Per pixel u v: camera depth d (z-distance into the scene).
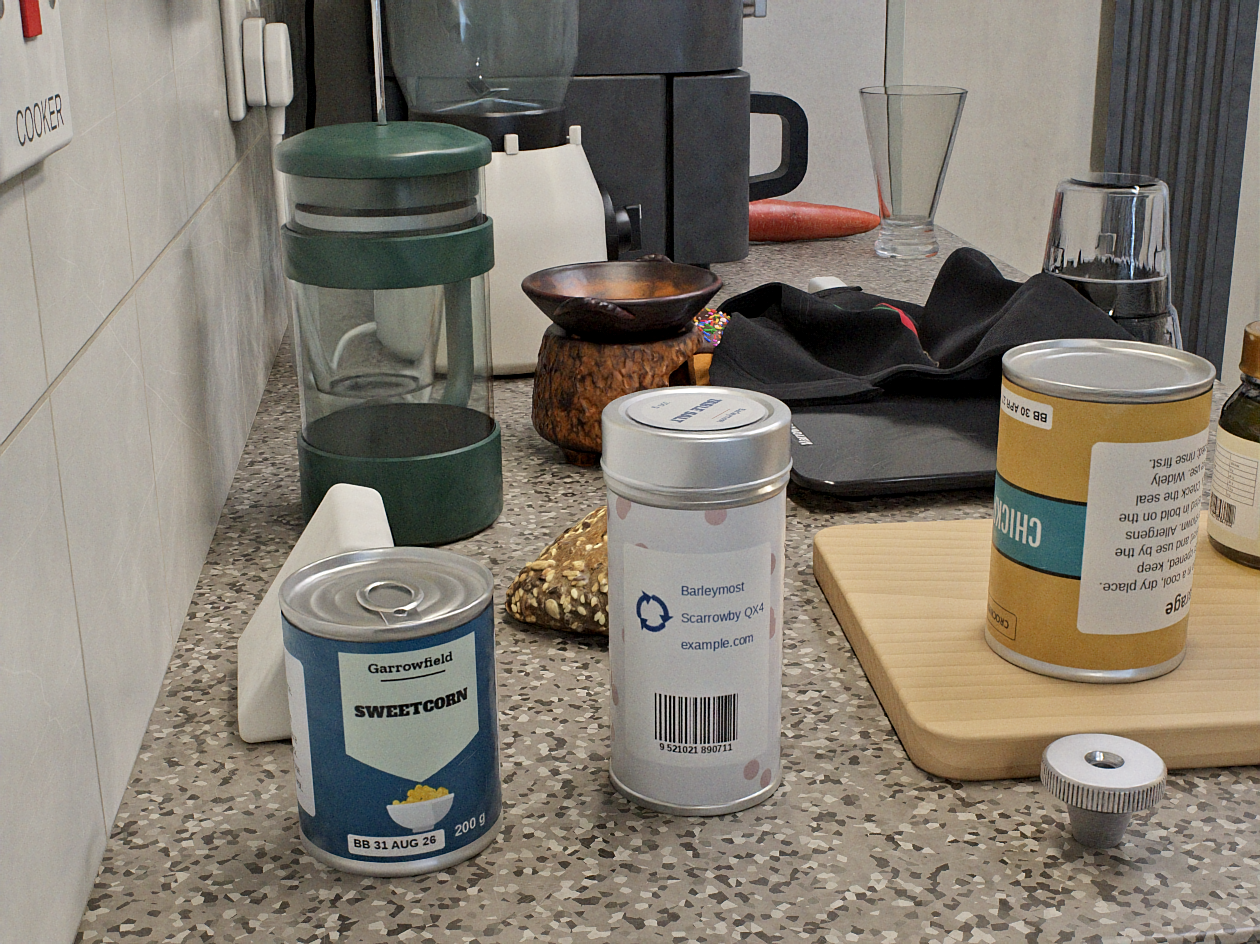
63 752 0.467
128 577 0.575
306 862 0.507
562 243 1.044
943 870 0.499
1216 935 0.465
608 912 0.480
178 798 0.546
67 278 0.501
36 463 0.453
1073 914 0.475
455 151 0.721
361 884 0.495
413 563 0.529
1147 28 2.726
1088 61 2.799
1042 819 0.527
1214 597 0.655
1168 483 0.560
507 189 1.026
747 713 0.525
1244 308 2.979
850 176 1.596
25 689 0.429
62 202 0.499
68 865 0.466
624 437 0.500
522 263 1.033
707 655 0.514
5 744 0.407
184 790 0.551
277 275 1.164
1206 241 2.854
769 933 0.469
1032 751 0.548
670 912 0.479
